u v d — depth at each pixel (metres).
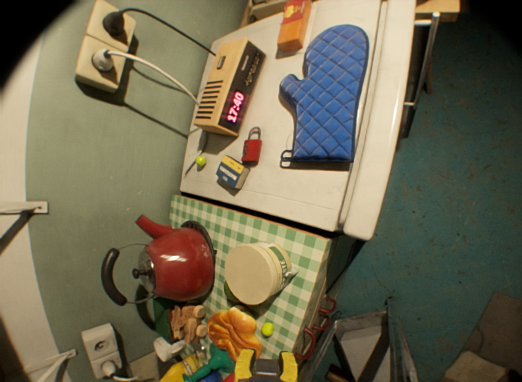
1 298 0.215
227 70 0.311
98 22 0.196
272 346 0.368
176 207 0.511
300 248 0.316
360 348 0.842
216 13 0.394
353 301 1.088
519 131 0.541
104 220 0.381
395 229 0.933
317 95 0.264
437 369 0.826
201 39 0.403
